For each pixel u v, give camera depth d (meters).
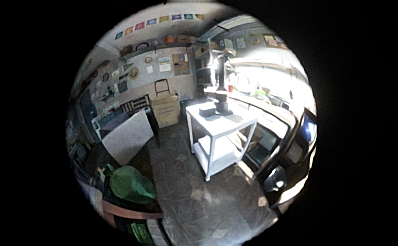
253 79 0.747
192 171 0.879
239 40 0.506
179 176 0.832
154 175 0.839
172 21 0.440
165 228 0.243
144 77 1.540
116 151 0.537
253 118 0.443
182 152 1.164
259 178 0.560
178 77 1.881
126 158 0.656
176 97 1.593
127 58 0.975
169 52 1.398
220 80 0.476
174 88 2.005
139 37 0.643
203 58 1.435
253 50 0.450
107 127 0.730
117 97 1.432
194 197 0.594
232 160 0.698
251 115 0.483
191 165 0.957
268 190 0.334
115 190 0.244
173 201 0.558
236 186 0.601
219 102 0.512
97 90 0.901
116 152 0.536
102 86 0.974
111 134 0.493
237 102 0.677
